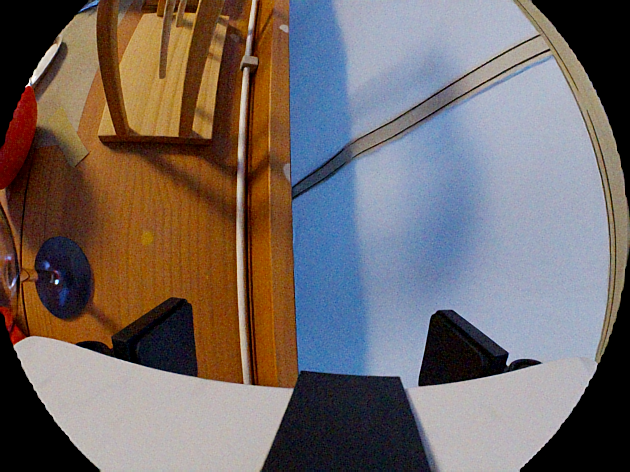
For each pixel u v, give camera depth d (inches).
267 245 6.83
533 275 4.82
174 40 7.81
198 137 7.86
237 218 7.97
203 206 8.12
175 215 7.75
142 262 7.19
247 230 8.69
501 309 5.57
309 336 15.16
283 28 7.84
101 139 6.80
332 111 12.99
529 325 4.79
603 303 2.90
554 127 3.96
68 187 6.40
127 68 7.05
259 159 7.74
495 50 5.25
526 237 4.95
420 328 8.13
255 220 7.87
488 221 5.78
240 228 7.91
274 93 7.35
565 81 3.35
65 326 5.80
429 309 7.80
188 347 3.53
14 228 5.18
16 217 5.27
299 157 16.37
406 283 8.50
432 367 3.39
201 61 4.64
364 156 10.27
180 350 3.26
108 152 7.07
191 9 8.66
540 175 4.47
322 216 13.43
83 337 6.03
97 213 6.77
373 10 9.89
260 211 7.44
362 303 10.48
